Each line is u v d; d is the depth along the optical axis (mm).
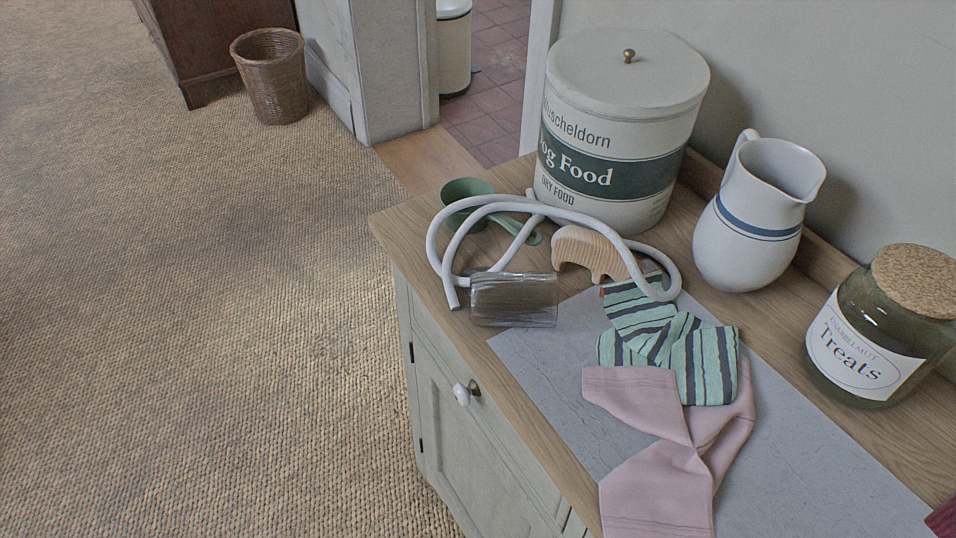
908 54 616
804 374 679
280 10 2413
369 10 1952
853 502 579
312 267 1873
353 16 1936
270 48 2404
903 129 648
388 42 2062
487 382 679
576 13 1022
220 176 2178
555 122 757
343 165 2225
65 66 2711
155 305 1767
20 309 1755
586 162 752
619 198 777
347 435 1487
